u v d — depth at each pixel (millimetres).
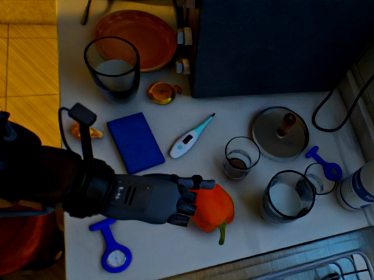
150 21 704
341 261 631
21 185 301
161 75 675
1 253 992
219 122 671
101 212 356
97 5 699
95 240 519
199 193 527
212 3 452
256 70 622
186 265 543
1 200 289
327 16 536
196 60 553
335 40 601
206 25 486
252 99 718
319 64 659
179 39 547
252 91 687
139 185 365
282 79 674
